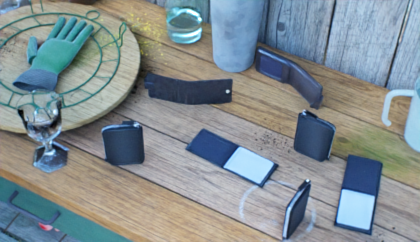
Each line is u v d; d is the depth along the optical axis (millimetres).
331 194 1405
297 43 1652
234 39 1550
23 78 1515
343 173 1441
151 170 1439
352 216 1361
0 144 1480
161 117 1537
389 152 1479
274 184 1420
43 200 1499
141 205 1382
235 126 1522
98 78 1556
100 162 1452
